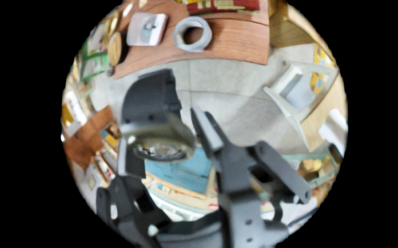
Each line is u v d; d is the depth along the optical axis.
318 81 0.328
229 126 1.006
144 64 0.278
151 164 1.032
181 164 1.097
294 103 0.423
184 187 0.822
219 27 0.161
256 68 0.580
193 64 0.695
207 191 1.083
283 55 0.413
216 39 0.189
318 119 0.167
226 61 0.619
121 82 0.991
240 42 0.178
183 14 0.140
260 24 0.118
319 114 0.155
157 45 0.223
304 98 0.364
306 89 0.323
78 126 1.451
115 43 0.165
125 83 0.987
